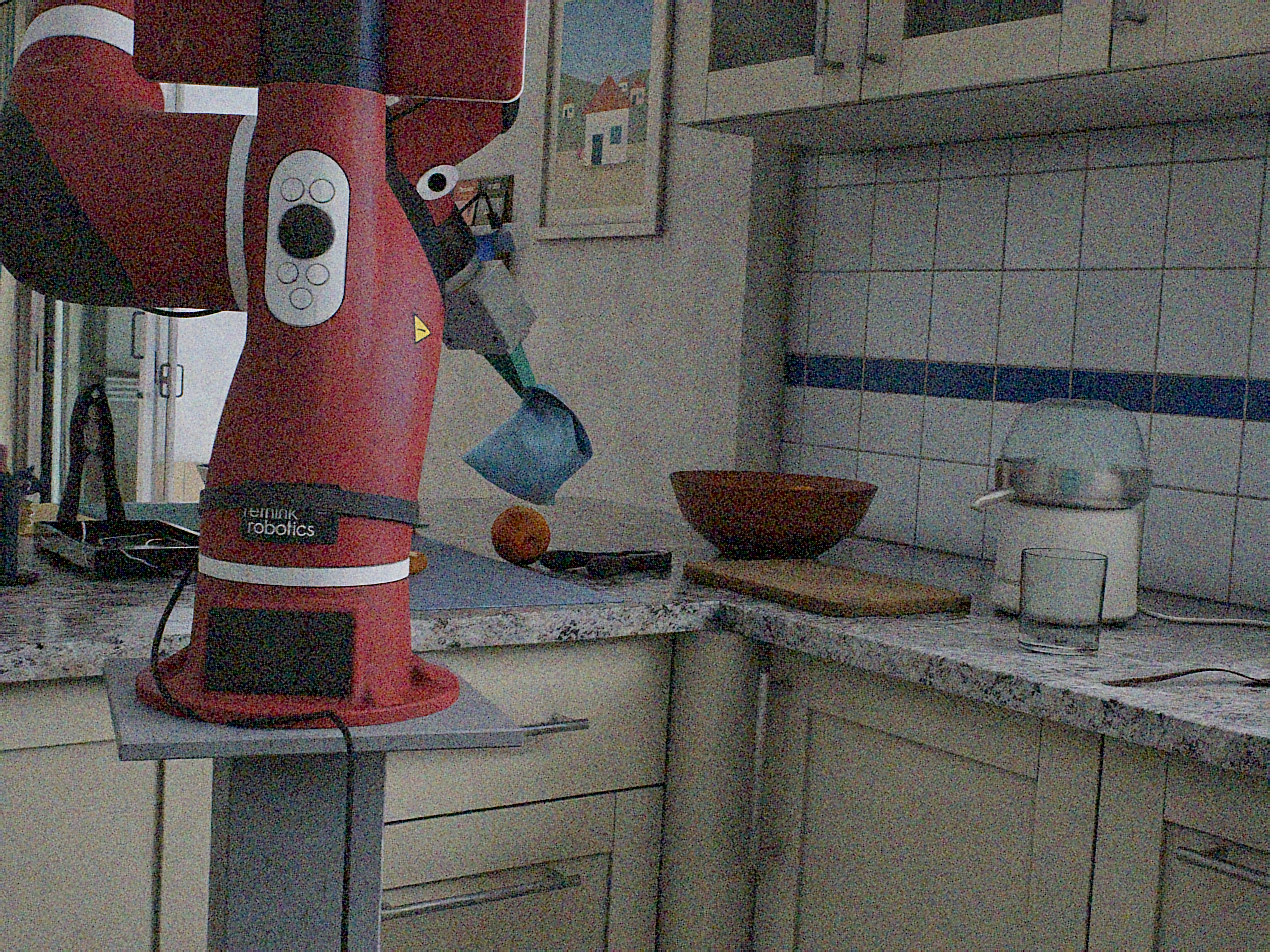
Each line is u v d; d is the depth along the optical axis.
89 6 1.158
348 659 1.004
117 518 1.999
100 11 1.158
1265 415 1.907
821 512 2.062
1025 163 2.196
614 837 1.758
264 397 1.014
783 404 2.600
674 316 2.845
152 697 1.010
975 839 1.525
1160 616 1.778
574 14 3.084
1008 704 1.433
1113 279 2.081
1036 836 1.457
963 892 1.537
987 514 2.254
